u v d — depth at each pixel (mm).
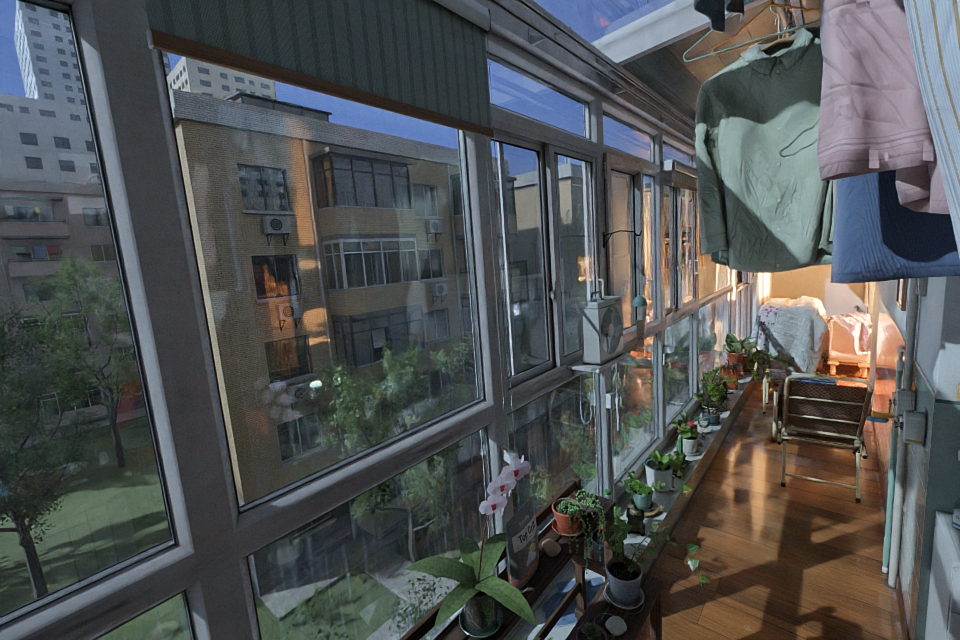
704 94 1492
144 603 848
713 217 1529
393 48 1170
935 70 272
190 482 900
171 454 879
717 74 1460
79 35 764
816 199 1332
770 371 4435
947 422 1545
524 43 1702
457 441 1578
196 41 818
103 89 776
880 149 456
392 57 1169
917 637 1696
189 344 890
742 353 4915
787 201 1400
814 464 3346
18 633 722
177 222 866
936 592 1533
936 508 1600
